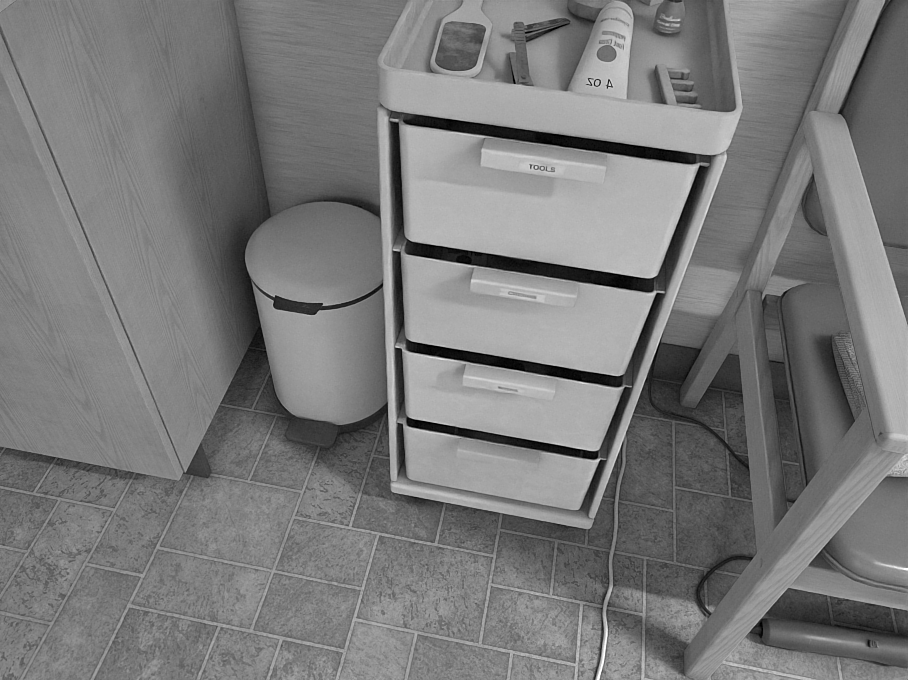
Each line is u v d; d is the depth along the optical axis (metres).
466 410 1.068
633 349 0.922
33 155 0.769
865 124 0.984
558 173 0.723
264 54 1.192
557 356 0.951
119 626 1.174
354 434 1.434
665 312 0.861
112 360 1.013
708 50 0.820
